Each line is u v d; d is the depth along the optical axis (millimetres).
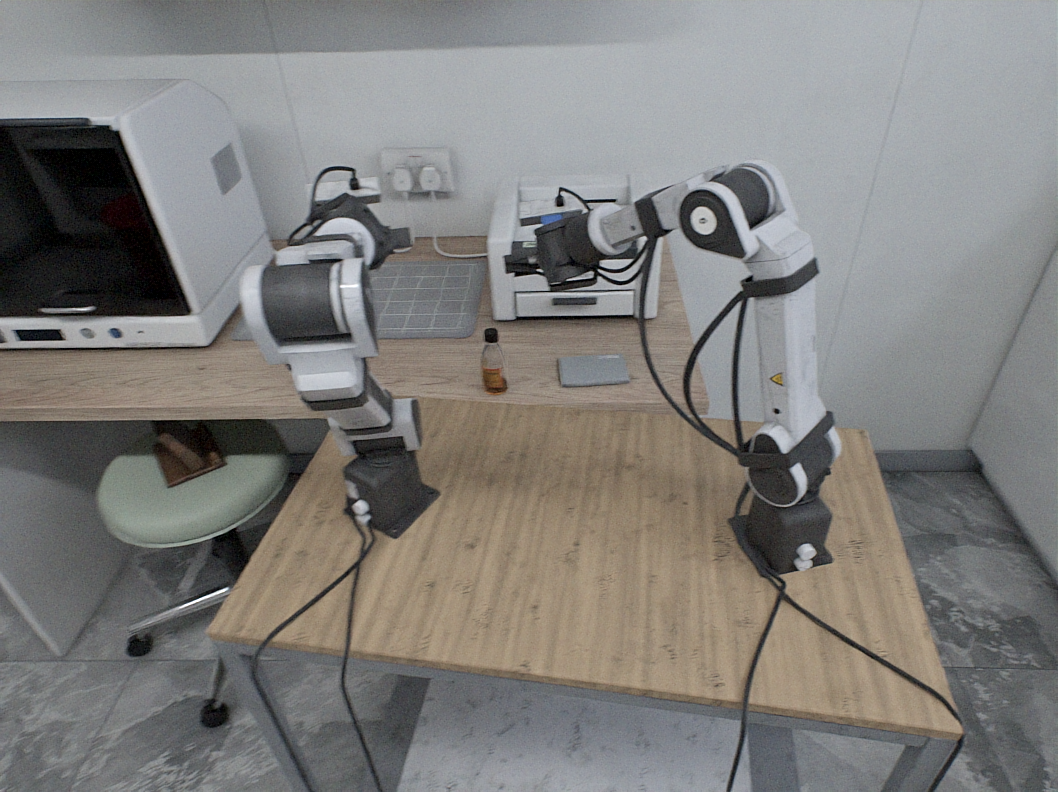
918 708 672
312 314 553
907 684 691
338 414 675
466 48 1376
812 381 717
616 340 1246
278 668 1580
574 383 1135
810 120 1438
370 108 1450
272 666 1585
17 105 1095
